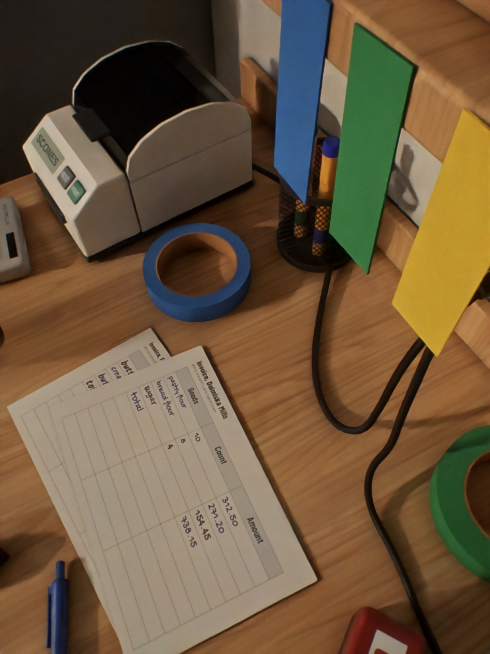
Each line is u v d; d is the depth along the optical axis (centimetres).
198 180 56.4
